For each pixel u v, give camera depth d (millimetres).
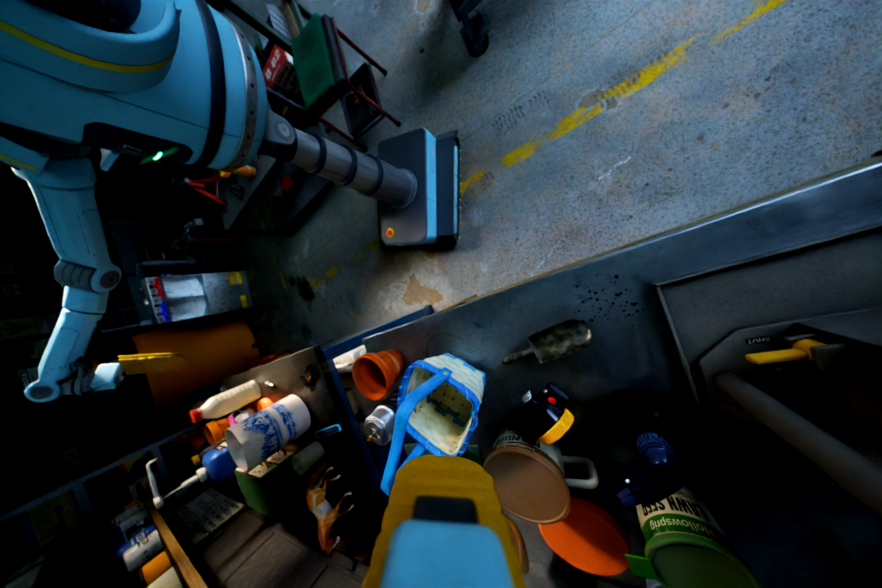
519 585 118
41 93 297
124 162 3012
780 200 255
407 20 1240
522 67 1021
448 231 1213
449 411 539
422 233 1173
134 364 762
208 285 2400
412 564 66
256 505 835
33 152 407
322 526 693
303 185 1731
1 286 3453
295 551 797
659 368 341
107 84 265
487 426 510
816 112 658
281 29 1330
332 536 780
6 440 3129
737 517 321
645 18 802
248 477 816
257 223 2398
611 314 360
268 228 2306
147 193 3707
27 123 326
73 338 643
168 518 1298
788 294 261
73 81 250
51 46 214
